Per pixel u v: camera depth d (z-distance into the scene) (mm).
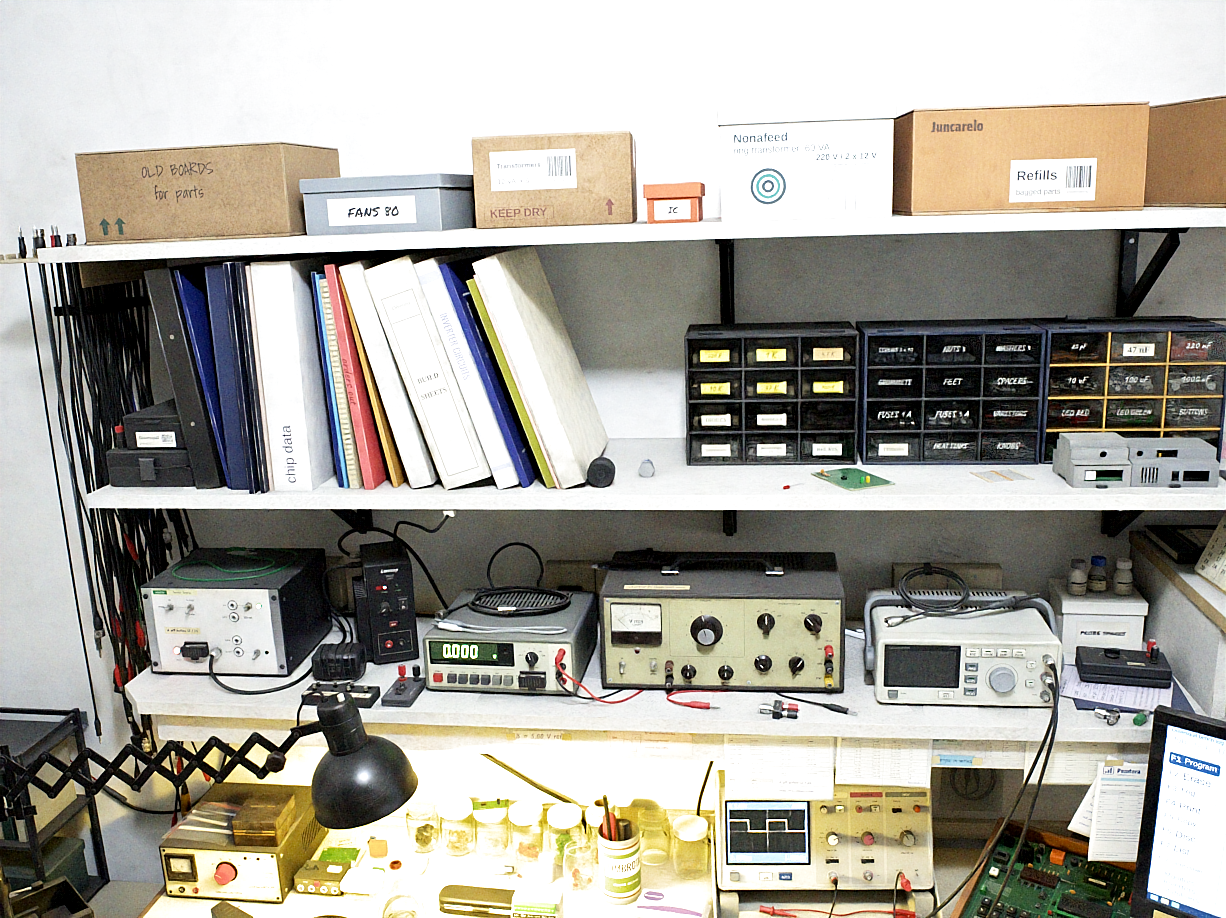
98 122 1748
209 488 1529
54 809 1930
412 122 1682
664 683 1526
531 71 1641
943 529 1724
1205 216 1242
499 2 1623
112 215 1475
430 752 1942
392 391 1454
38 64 1738
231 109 1714
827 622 1475
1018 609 1516
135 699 1561
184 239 1473
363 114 1689
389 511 1842
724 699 1500
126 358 1754
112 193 1468
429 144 1687
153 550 1760
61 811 1952
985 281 1626
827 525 1748
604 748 1500
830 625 1475
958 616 1500
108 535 1756
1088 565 1707
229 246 1405
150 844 2073
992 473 1454
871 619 1545
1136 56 1525
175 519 1844
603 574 1786
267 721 1561
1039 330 1448
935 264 1630
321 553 1746
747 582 1522
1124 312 1586
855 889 1634
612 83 1630
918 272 1636
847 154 1300
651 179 1656
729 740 1471
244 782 2010
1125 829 1421
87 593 1959
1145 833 1364
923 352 1477
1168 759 1334
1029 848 1667
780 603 1476
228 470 1509
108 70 1725
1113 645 1589
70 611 1973
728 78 1606
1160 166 1437
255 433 1470
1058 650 1404
